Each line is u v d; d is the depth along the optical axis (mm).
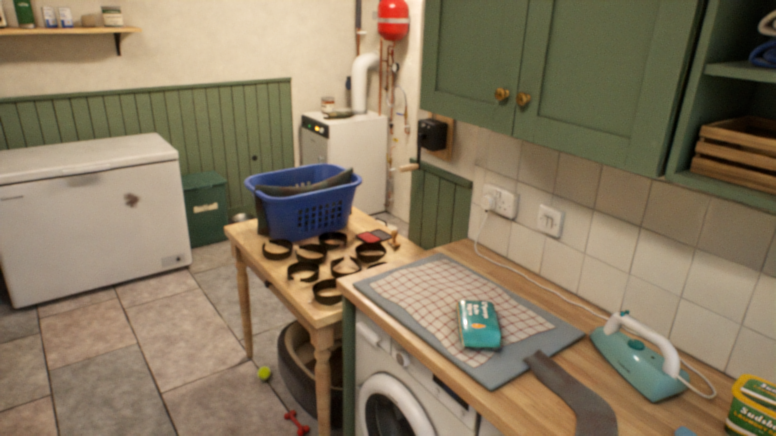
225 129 4060
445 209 2172
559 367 1364
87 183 3050
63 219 3042
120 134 3637
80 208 3075
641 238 1485
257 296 3327
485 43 1418
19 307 3068
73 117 3439
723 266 1319
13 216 2891
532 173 1757
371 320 1737
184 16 3627
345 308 1807
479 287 1715
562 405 1252
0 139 3251
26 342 2843
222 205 3908
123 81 3546
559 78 1252
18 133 3294
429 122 2032
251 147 4235
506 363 1365
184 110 3831
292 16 4072
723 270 1321
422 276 1773
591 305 1660
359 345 1860
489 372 1330
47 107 3336
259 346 2866
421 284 1724
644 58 1077
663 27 1026
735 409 1149
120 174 3139
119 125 3614
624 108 1135
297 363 2446
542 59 1270
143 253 3384
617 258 1562
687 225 1371
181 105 3807
